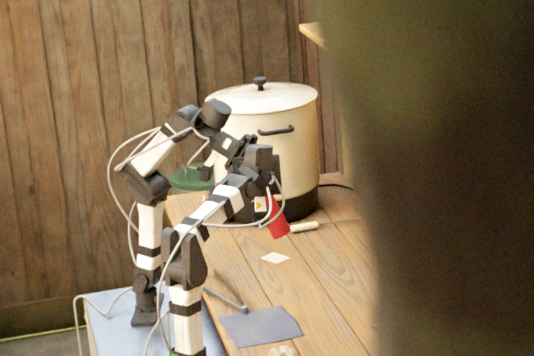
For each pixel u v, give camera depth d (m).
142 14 4.858
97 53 4.866
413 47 0.301
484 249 0.322
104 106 4.938
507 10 0.292
